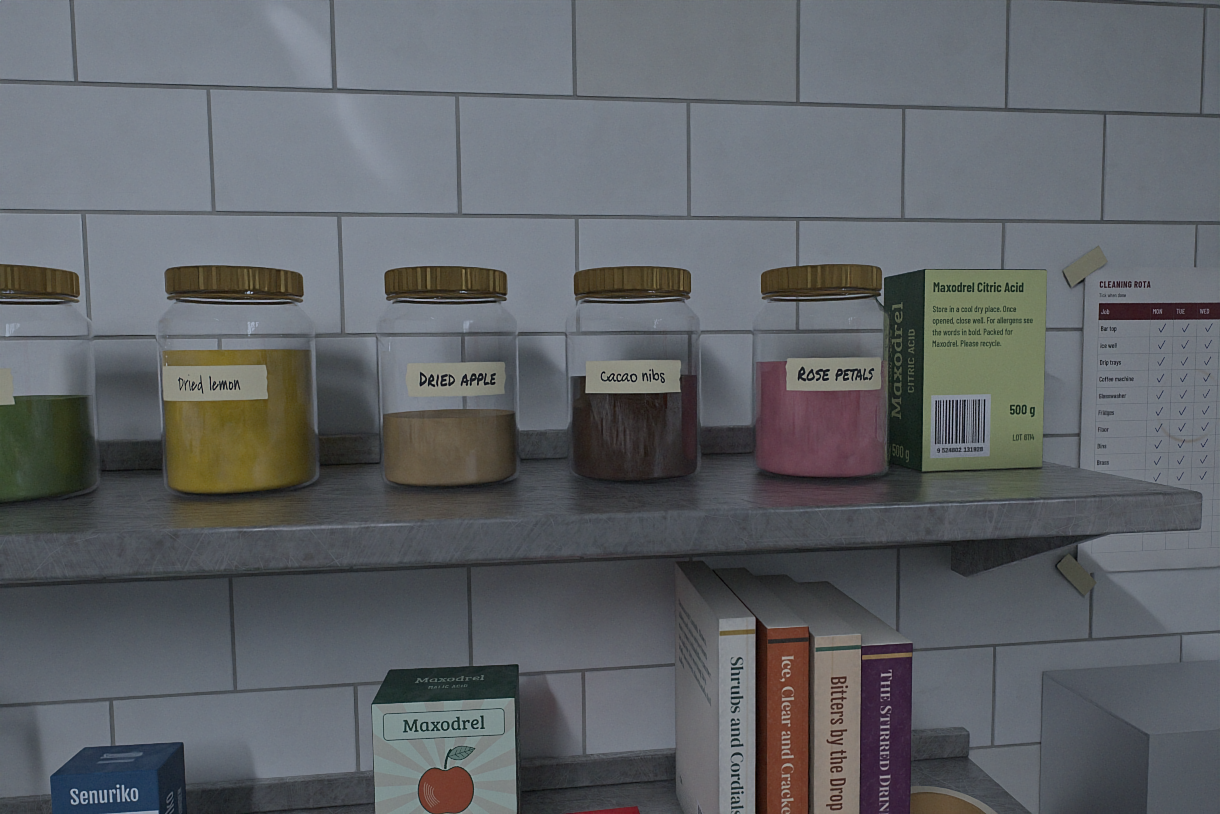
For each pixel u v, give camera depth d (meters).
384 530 0.421
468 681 0.568
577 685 0.705
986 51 0.714
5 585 0.642
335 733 0.682
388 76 0.651
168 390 0.492
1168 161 0.742
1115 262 0.742
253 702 0.671
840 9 0.695
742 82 0.688
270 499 0.492
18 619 0.643
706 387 0.701
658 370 0.519
